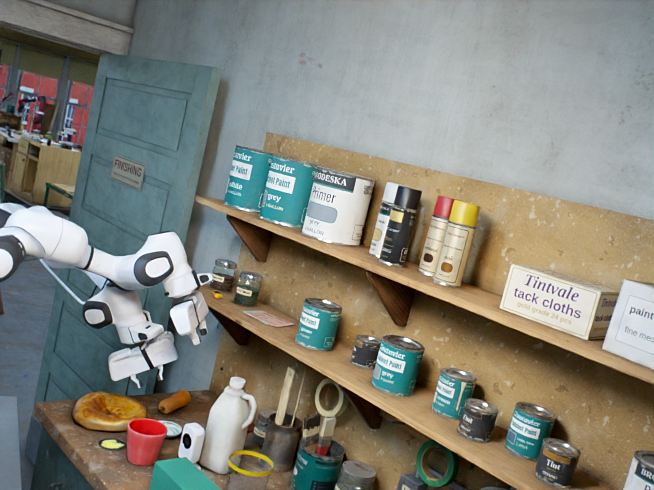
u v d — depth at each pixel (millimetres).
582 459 1515
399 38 2077
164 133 2789
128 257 1885
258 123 2548
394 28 2095
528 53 1754
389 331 1945
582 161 1624
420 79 2004
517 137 1756
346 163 2128
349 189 1894
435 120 1951
